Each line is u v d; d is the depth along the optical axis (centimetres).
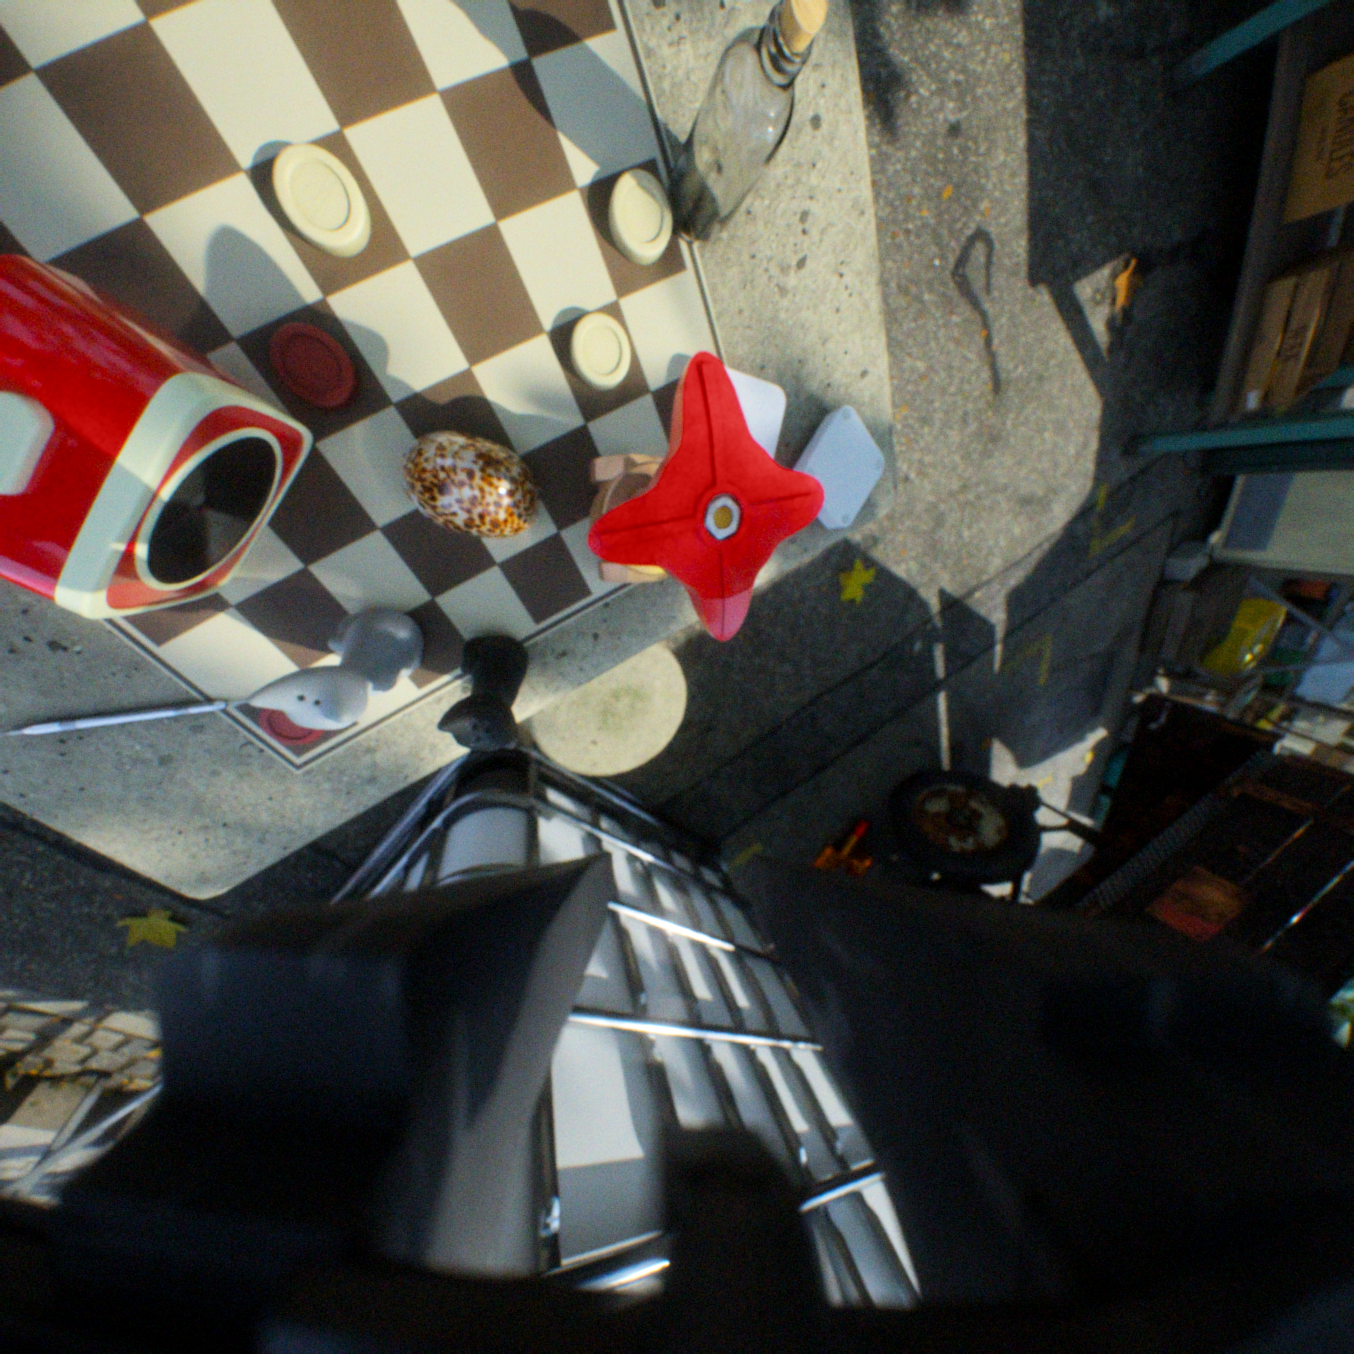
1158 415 142.4
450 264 18.3
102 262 14.7
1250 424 116.4
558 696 30.4
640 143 18.6
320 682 15.6
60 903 88.0
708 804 148.5
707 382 11.1
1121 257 108.8
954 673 166.0
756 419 24.4
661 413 24.1
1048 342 112.9
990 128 83.8
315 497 20.4
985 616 157.0
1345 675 178.9
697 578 13.5
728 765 143.1
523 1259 30.4
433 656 25.7
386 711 26.2
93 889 89.2
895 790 189.9
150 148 13.9
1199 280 121.9
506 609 26.0
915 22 71.4
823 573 121.2
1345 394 184.9
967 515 131.0
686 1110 52.6
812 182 21.5
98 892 89.9
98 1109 110.9
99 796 22.6
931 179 84.7
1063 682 202.7
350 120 15.4
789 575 117.4
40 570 12.4
